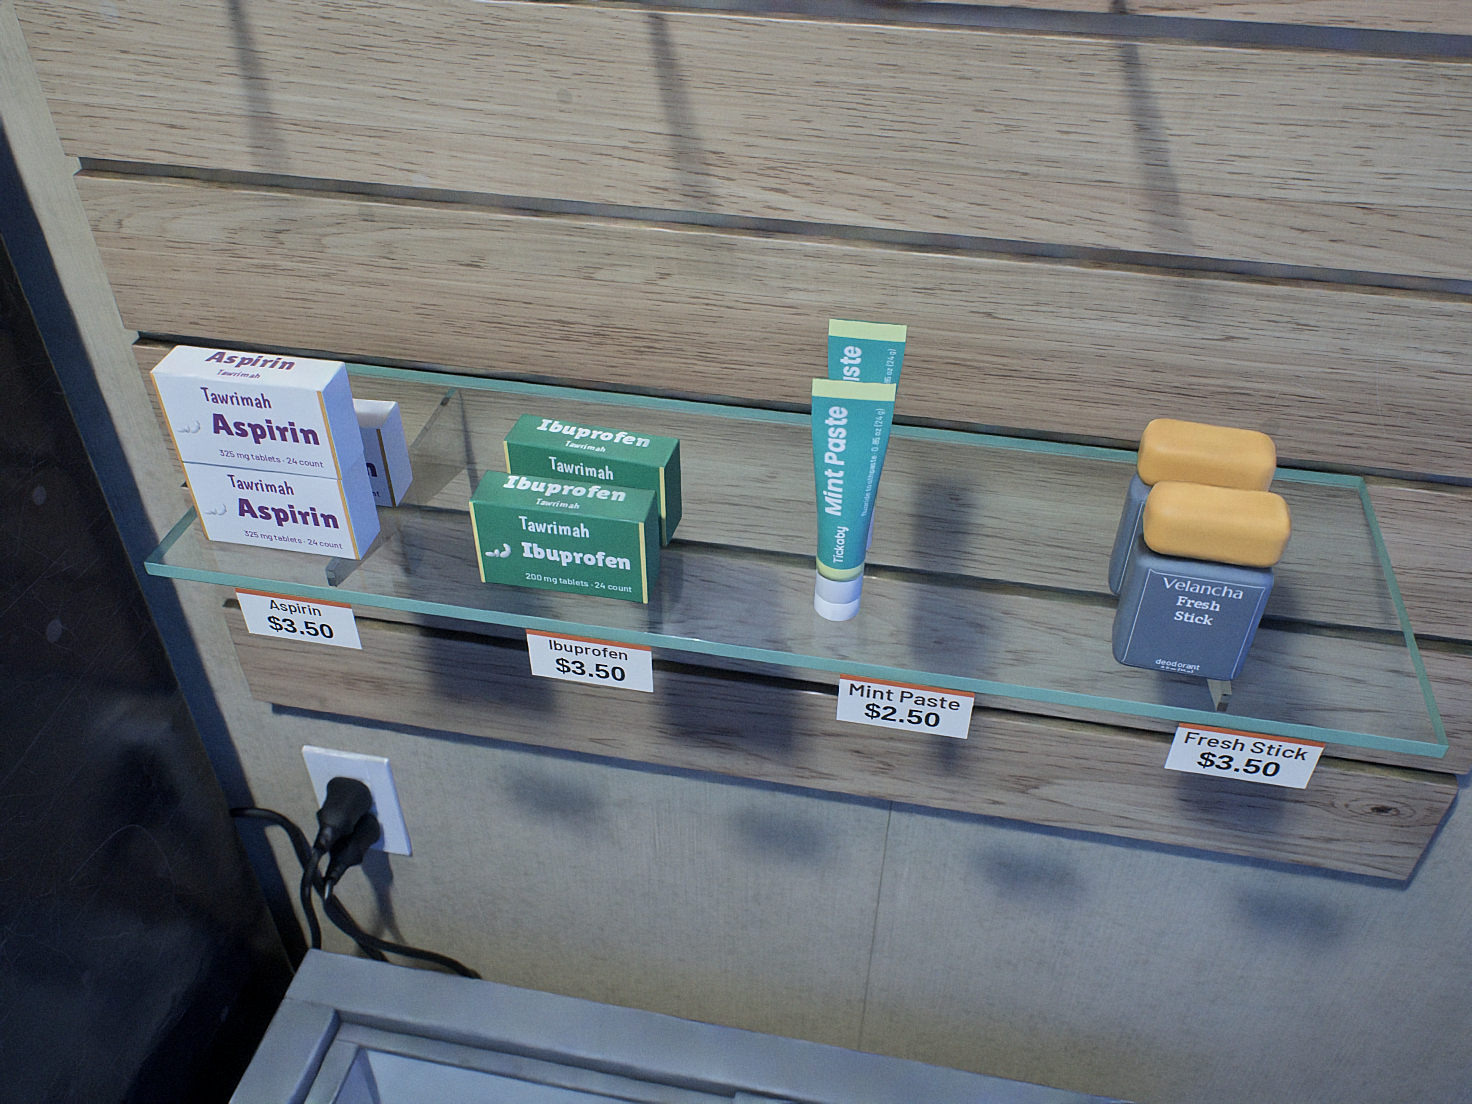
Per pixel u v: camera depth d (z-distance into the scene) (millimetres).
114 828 839
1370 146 527
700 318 642
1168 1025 985
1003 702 771
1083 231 574
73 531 760
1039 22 531
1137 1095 1056
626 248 625
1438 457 610
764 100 565
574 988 1127
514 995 1027
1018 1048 1047
